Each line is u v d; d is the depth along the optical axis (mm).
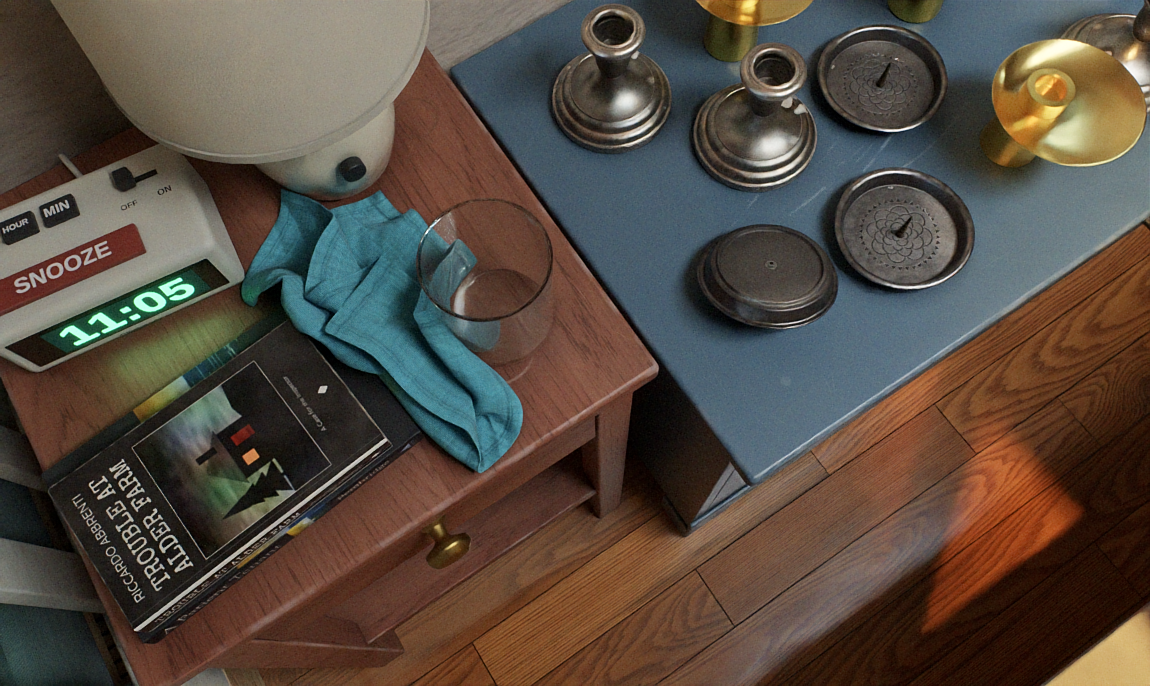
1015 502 1144
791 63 676
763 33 800
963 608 1100
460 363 542
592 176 753
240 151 477
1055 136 684
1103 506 1140
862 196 734
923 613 1099
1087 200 734
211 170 646
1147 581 1107
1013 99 697
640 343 593
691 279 717
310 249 615
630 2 815
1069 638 1086
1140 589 1104
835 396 680
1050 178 742
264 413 542
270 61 428
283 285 556
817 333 699
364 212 626
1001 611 1098
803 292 668
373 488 562
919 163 750
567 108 755
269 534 524
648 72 757
